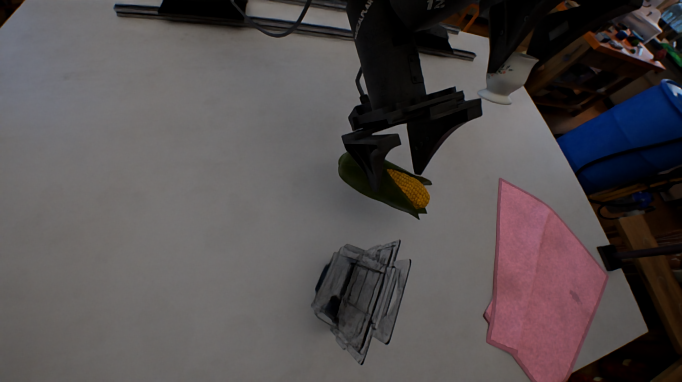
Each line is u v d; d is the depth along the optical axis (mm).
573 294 418
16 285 251
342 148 448
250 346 284
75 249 284
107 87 396
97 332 253
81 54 413
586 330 390
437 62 656
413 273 372
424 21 161
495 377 326
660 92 1061
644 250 415
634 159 1181
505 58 250
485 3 284
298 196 387
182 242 319
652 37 2037
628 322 419
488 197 477
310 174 409
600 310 417
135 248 302
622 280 464
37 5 443
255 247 338
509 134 587
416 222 413
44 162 319
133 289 281
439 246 403
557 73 1699
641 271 643
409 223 410
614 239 1698
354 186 312
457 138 533
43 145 328
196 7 501
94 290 270
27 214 286
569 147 1492
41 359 228
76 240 288
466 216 443
